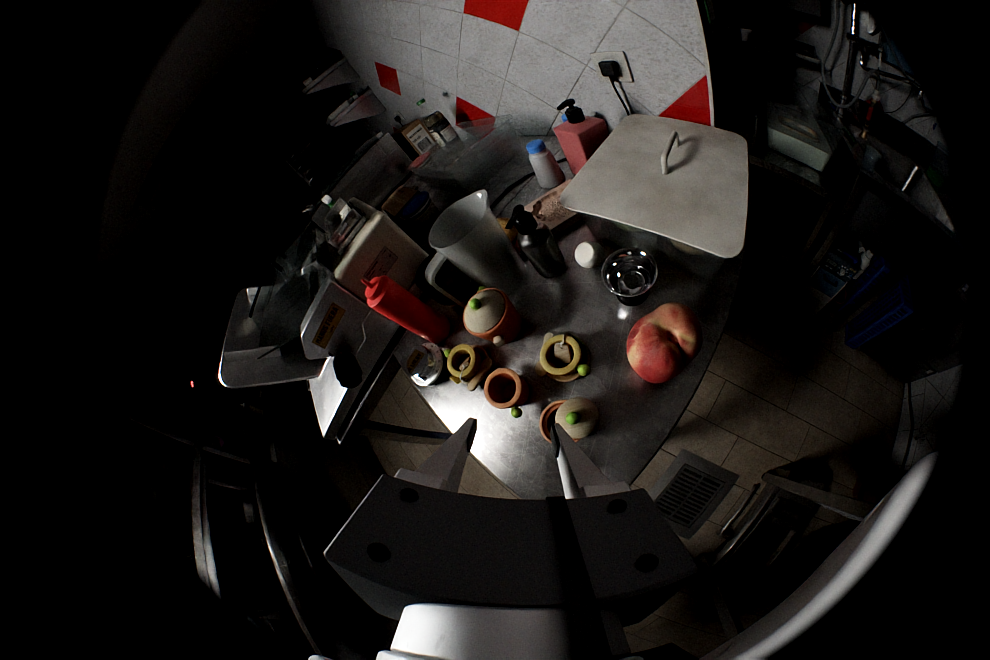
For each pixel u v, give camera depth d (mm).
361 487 889
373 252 406
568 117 408
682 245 326
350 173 795
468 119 862
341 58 663
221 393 1647
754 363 796
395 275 459
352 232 403
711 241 236
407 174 1004
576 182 367
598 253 371
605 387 309
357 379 389
